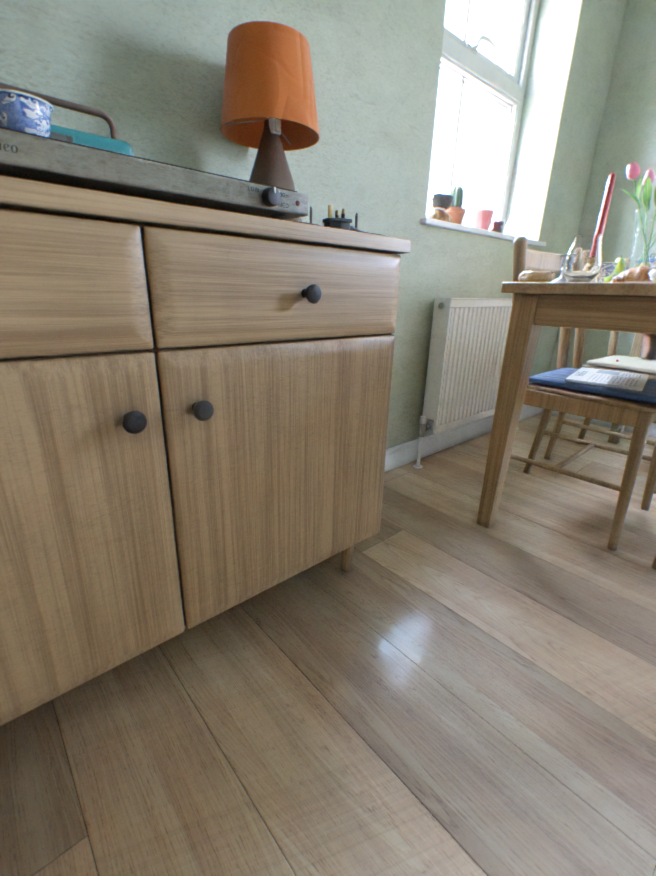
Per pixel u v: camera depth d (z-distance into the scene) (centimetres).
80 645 63.3
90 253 50.9
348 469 93.3
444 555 121.5
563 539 131.3
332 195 124.5
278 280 68.9
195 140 96.3
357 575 111.9
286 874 54.9
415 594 105.5
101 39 81.0
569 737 72.7
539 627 96.3
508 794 64.2
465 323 171.2
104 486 59.3
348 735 71.9
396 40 124.9
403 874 55.2
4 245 45.6
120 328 55.3
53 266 48.9
